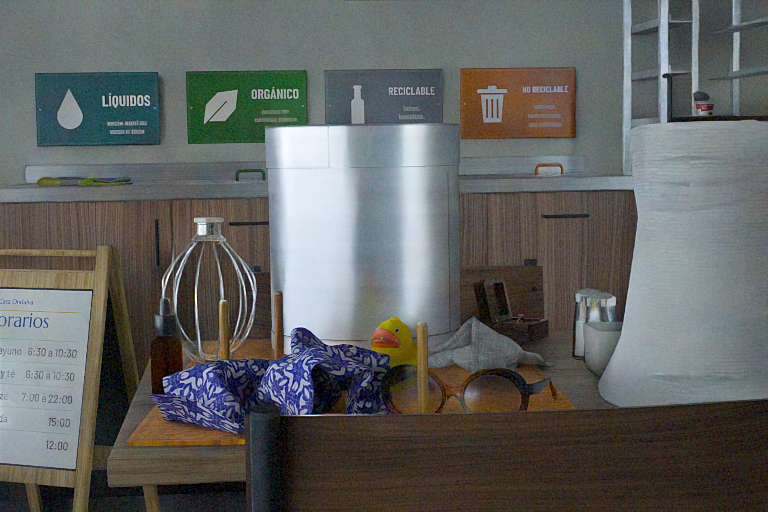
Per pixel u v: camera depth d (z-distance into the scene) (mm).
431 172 1595
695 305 1211
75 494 3192
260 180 3937
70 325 3273
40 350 3295
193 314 3777
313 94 4391
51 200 3677
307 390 1172
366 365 1268
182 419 1229
